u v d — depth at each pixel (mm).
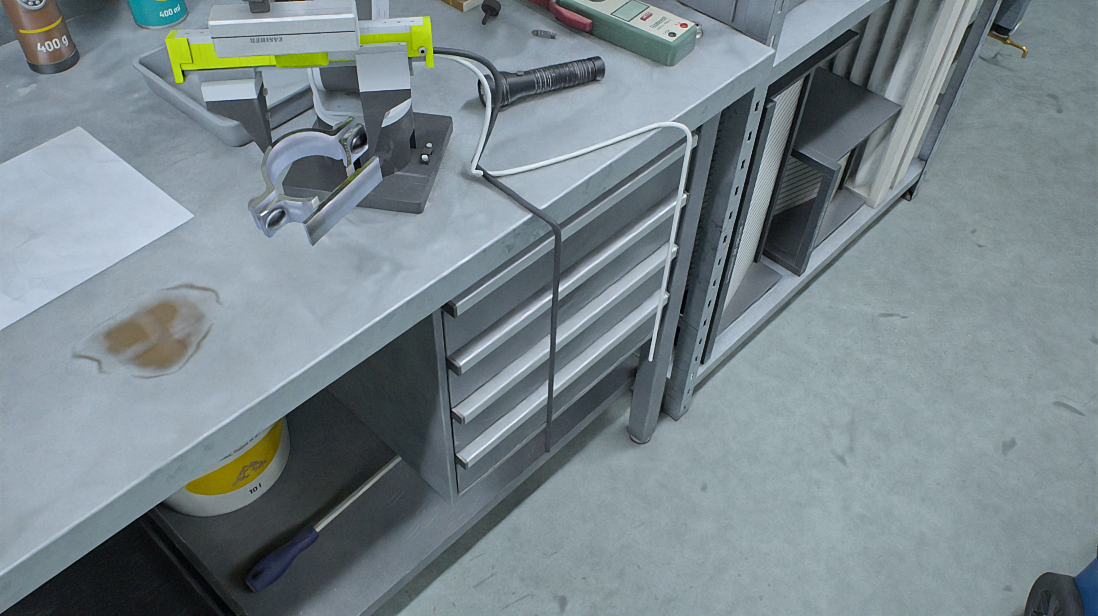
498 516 1615
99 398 736
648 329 1424
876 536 1607
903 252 2092
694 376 1687
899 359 1879
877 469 1700
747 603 1519
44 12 987
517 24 1127
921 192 2235
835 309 1968
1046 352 1901
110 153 940
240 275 831
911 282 2028
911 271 2051
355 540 1383
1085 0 2880
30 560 647
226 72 656
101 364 758
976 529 1621
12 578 644
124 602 1306
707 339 1677
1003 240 2127
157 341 776
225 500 1378
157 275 828
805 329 1927
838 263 2063
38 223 868
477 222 886
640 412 1654
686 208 1268
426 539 1387
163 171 925
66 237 857
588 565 1557
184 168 929
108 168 924
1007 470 1705
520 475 1470
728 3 1245
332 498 1430
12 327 783
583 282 1164
